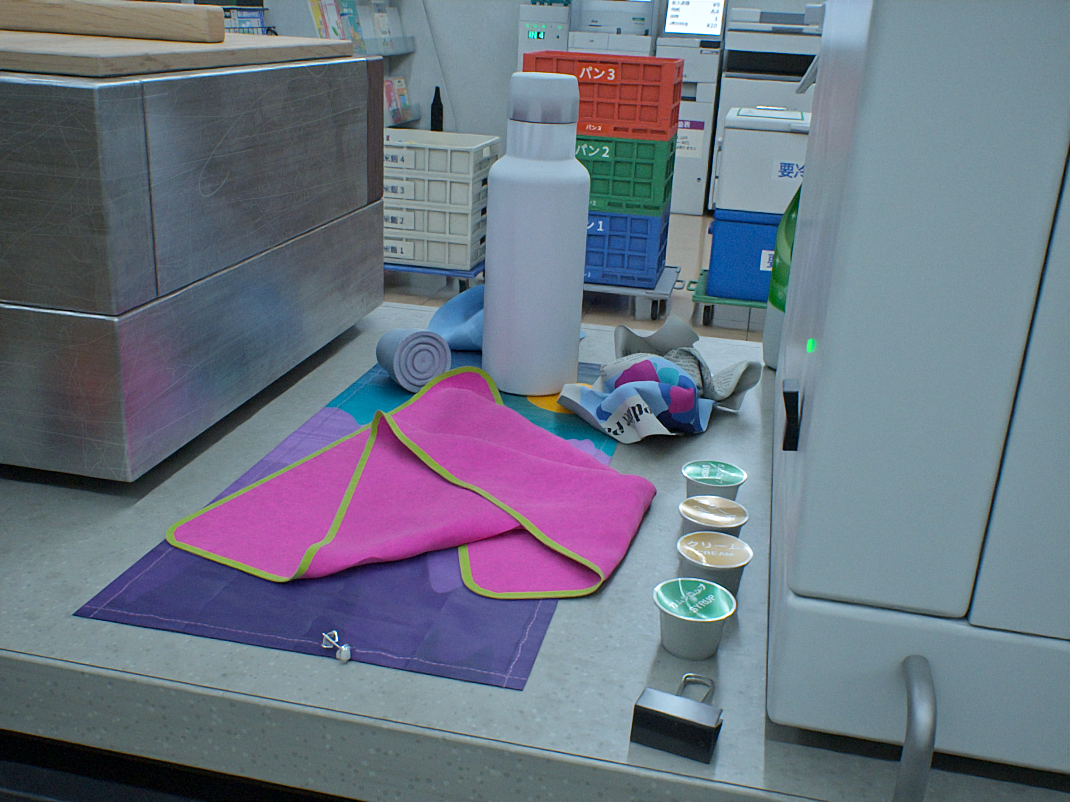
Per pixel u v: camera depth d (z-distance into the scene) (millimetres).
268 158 696
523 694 447
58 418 580
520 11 6263
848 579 388
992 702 392
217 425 705
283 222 730
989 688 390
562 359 781
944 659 390
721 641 493
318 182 779
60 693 455
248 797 489
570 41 5935
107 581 515
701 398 749
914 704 370
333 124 793
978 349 351
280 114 705
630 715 438
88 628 477
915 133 334
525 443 678
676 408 703
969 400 358
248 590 512
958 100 328
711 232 3892
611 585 536
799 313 550
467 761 421
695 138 5903
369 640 478
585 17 6115
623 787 409
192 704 441
